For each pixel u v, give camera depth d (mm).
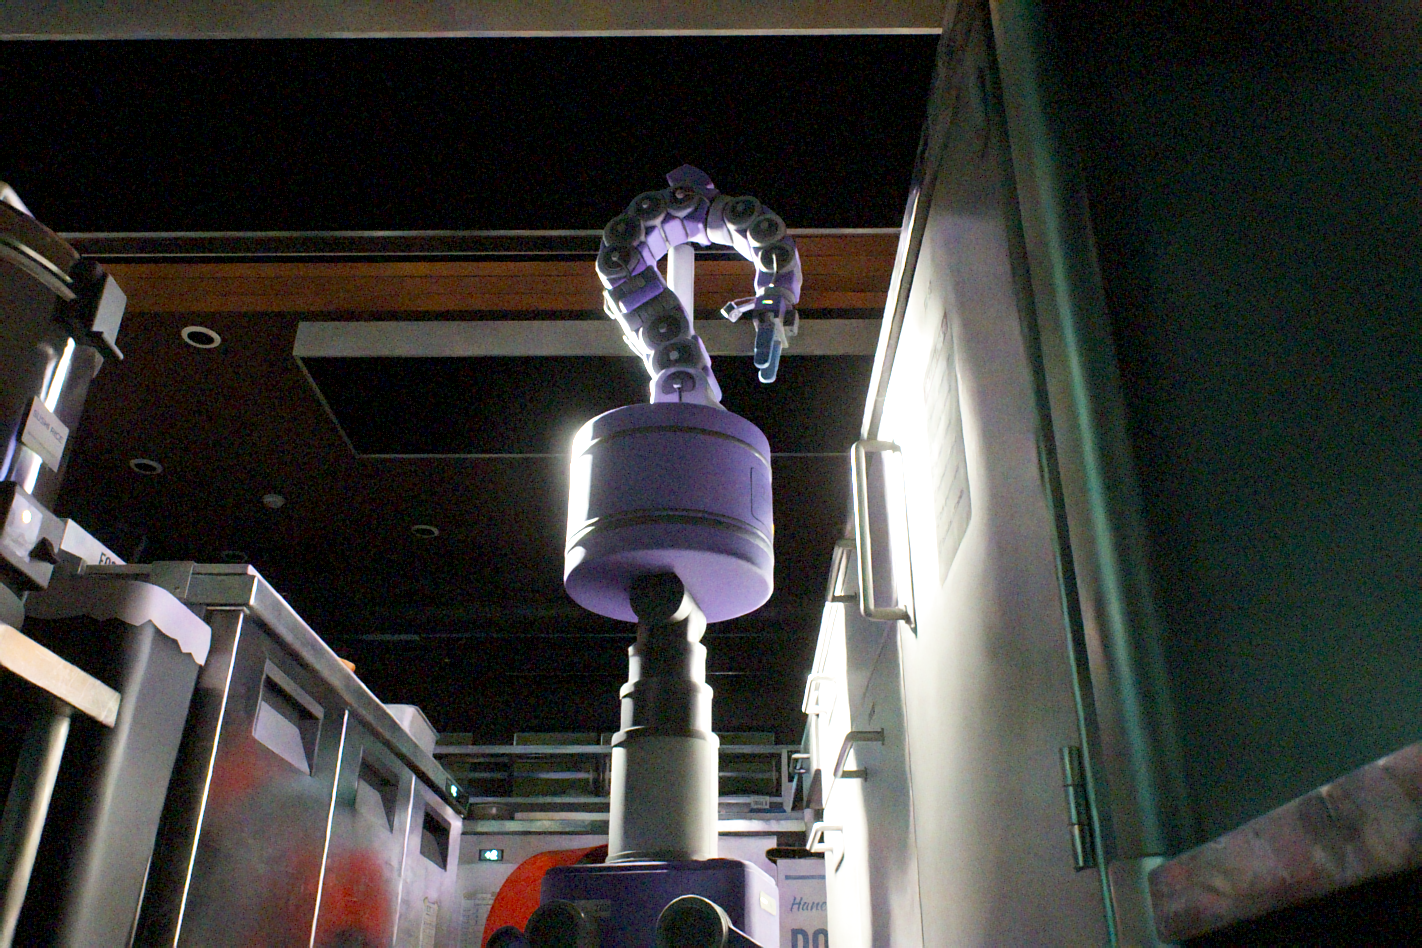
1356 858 328
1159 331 725
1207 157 790
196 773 1845
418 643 8704
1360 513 666
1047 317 637
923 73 3351
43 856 1520
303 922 2247
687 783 1686
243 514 6696
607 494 1823
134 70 3346
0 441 1101
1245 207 769
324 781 2366
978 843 861
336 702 2440
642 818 1659
